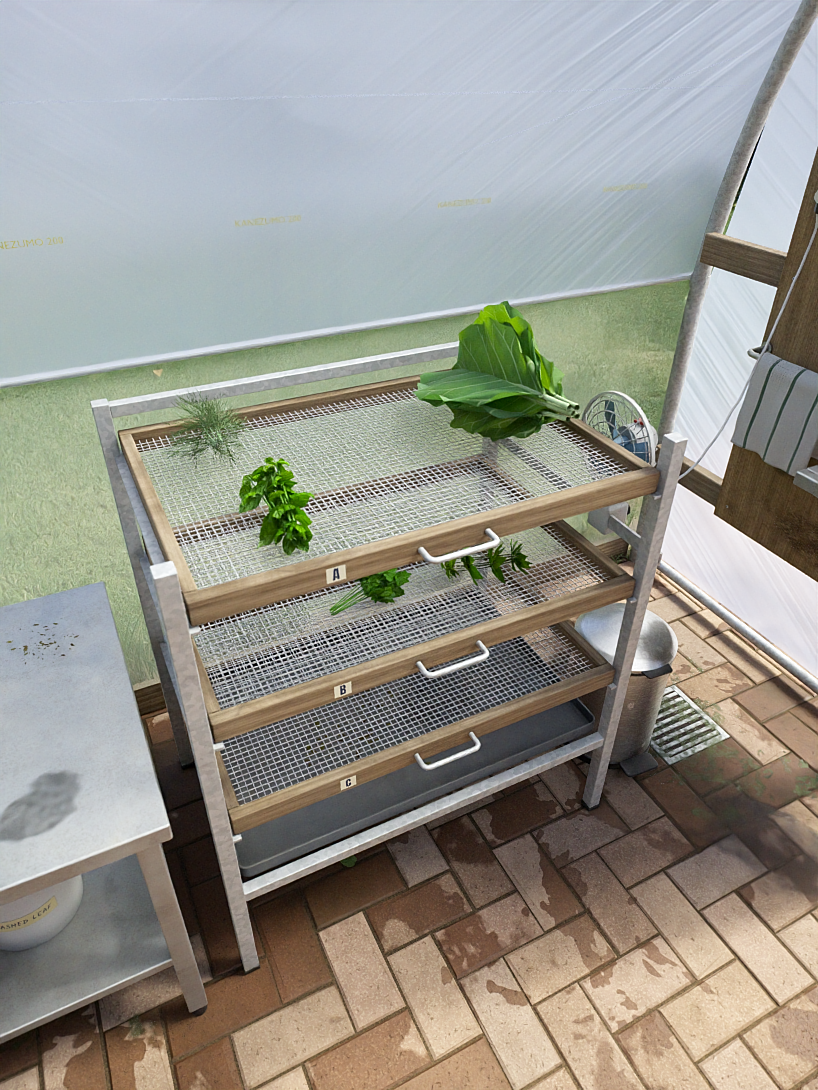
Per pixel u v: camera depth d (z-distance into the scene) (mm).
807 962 1567
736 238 1993
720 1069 1405
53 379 1535
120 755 1221
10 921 1289
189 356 1636
